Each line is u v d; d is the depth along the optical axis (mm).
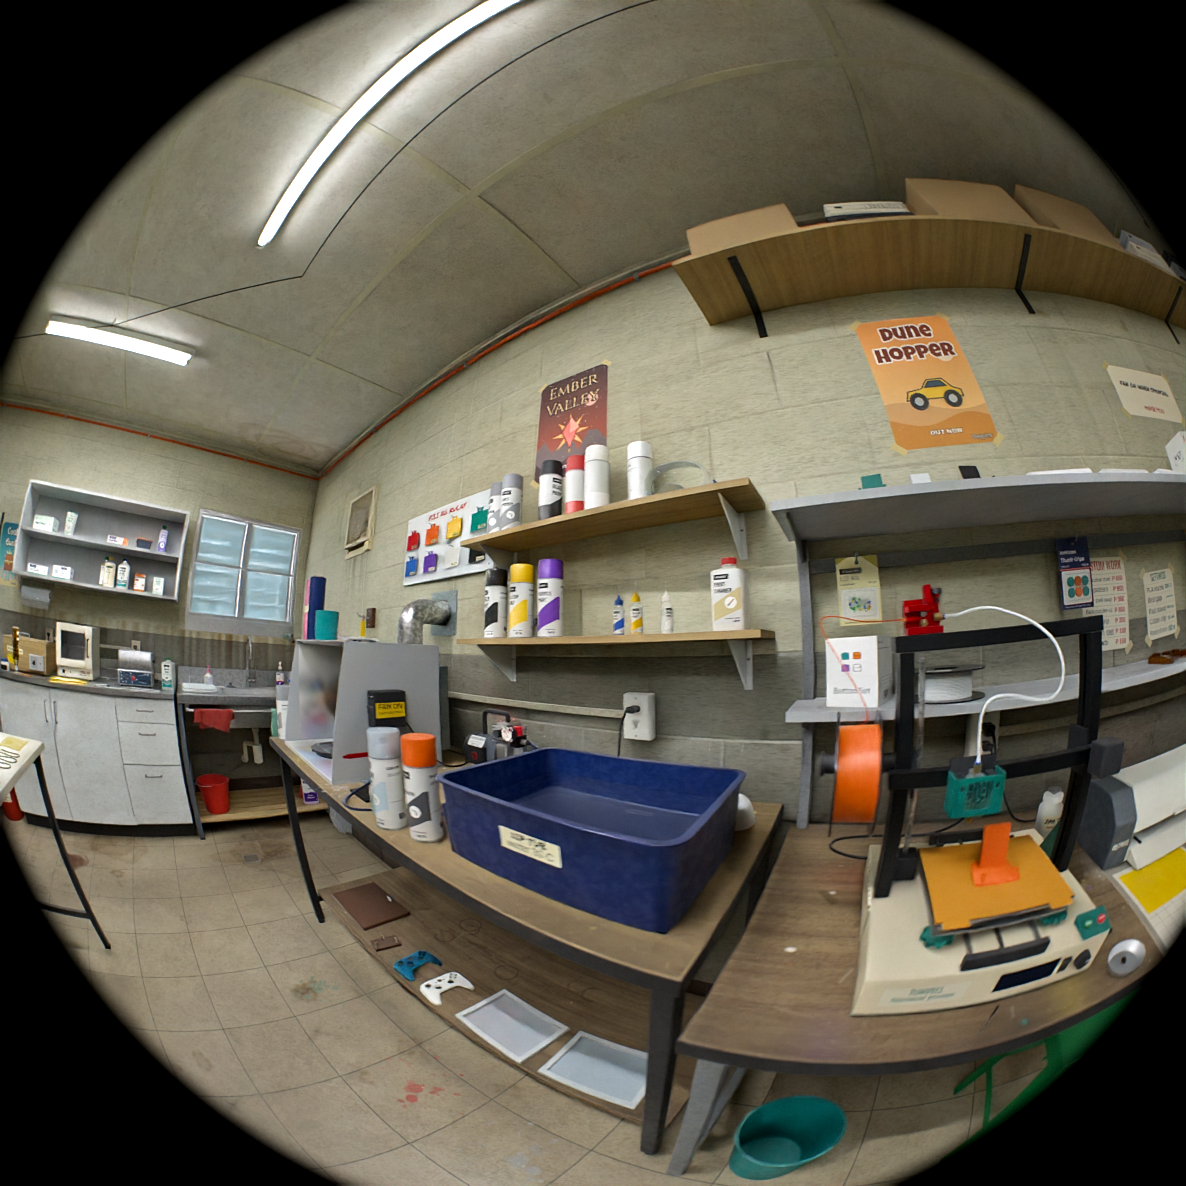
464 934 1048
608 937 385
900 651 403
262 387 1491
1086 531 480
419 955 866
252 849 1336
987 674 612
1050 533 542
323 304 1109
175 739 1211
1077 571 469
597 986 839
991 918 192
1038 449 554
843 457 825
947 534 689
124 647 1206
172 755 1168
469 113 477
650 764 737
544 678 1196
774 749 842
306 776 835
